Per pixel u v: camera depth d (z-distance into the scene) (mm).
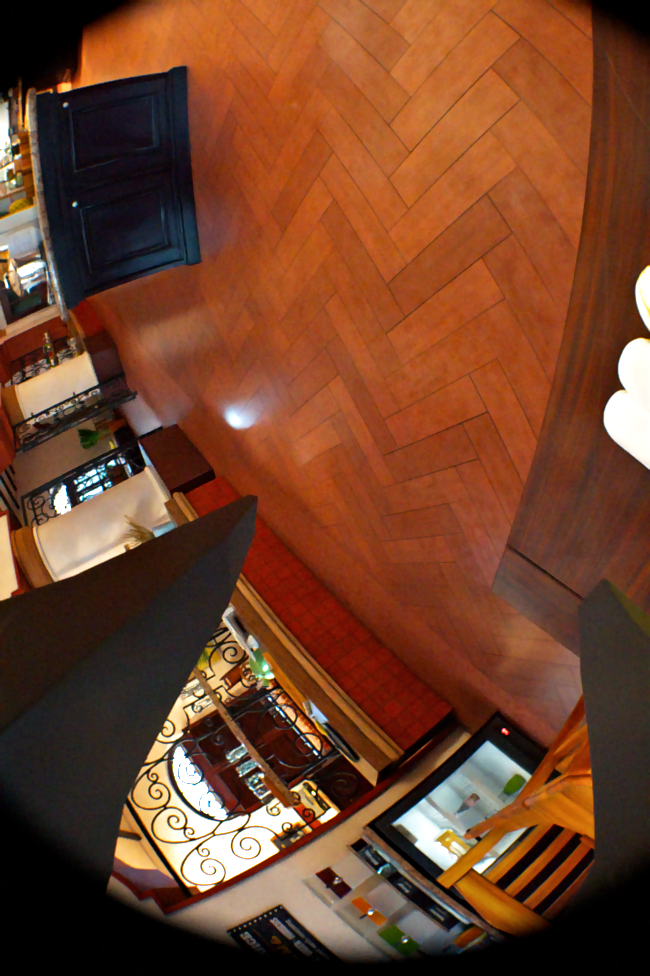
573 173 770
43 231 1684
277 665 2624
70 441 9699
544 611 349
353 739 2219
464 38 735
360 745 2189
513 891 543
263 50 1232
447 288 1218
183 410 4255
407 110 991
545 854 601
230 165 1781
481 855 621
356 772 4108
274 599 3009
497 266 1056
